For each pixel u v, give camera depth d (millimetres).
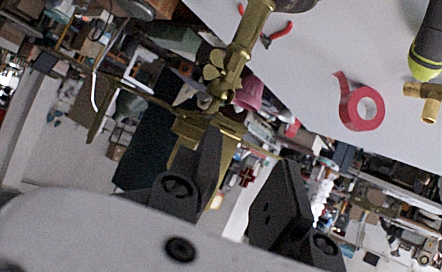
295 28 603
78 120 4084
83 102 4140
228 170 2547
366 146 1266
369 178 2766
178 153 109
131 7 979
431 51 307
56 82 5627
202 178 89
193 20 1059
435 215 3735
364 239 9078
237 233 2805
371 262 8737
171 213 73
